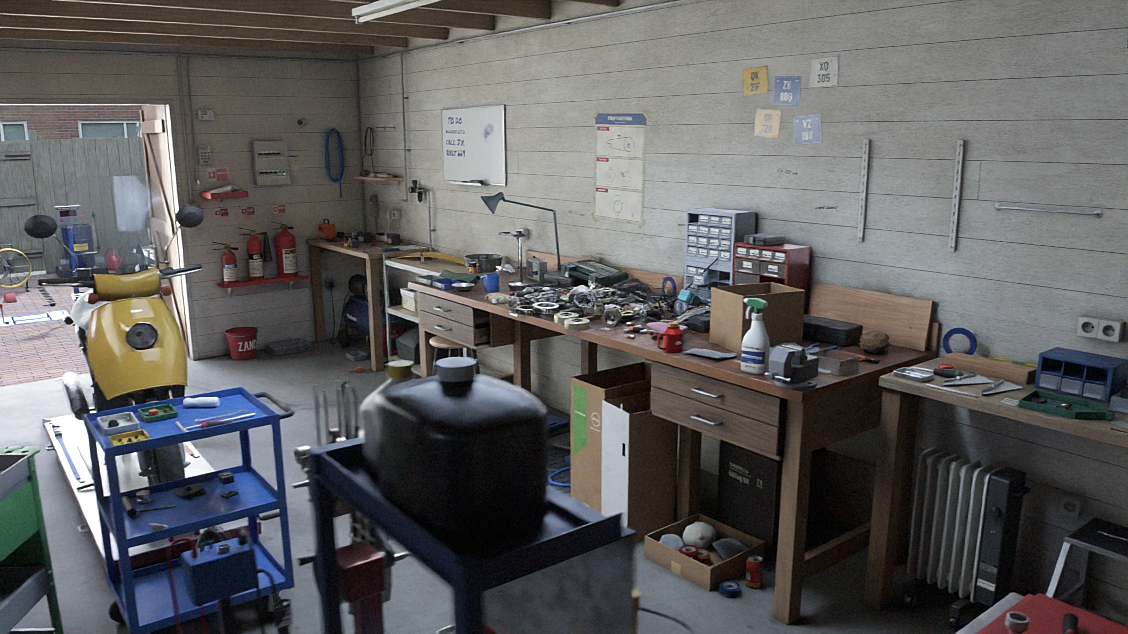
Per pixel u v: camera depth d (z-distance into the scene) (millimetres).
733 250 3823
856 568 3391
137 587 3014
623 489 3584
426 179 6391
